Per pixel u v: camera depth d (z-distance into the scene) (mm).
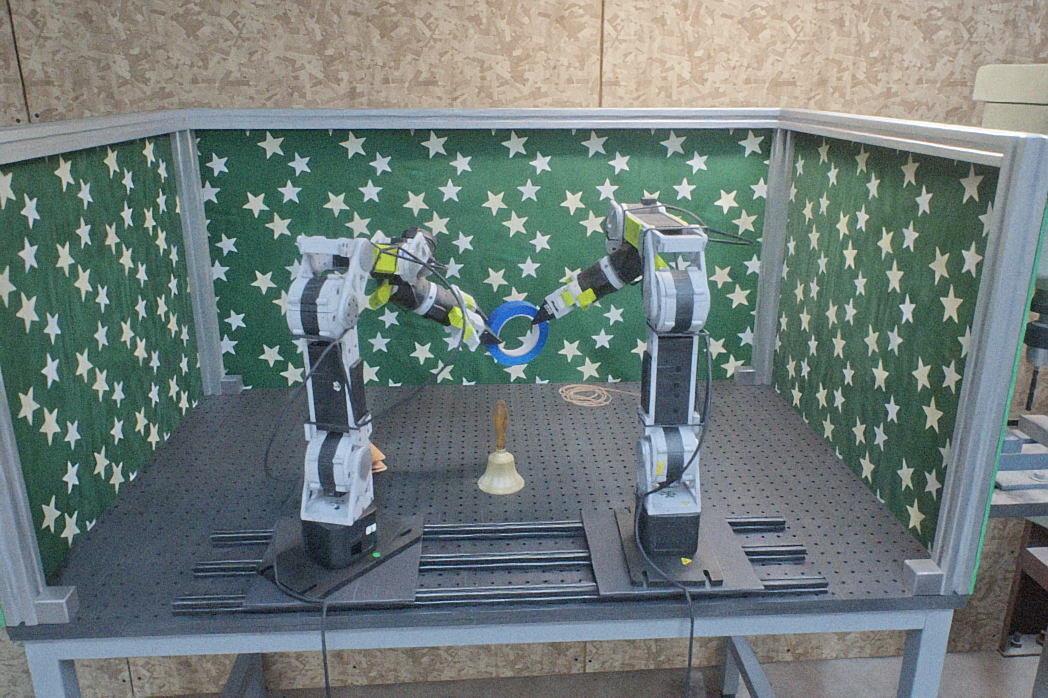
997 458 1104
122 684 2214
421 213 1827
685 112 1752
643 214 1285
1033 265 1021
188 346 1797
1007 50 1878
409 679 2284
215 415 1780
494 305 1902
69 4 1694
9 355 1117
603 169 1819
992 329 1045
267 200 1799
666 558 1191
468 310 1423
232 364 1911
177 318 1735
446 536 1302
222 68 1755
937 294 1237
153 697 2244
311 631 1140
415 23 1759
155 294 1620
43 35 1708
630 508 1328
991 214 1103
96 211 1377
